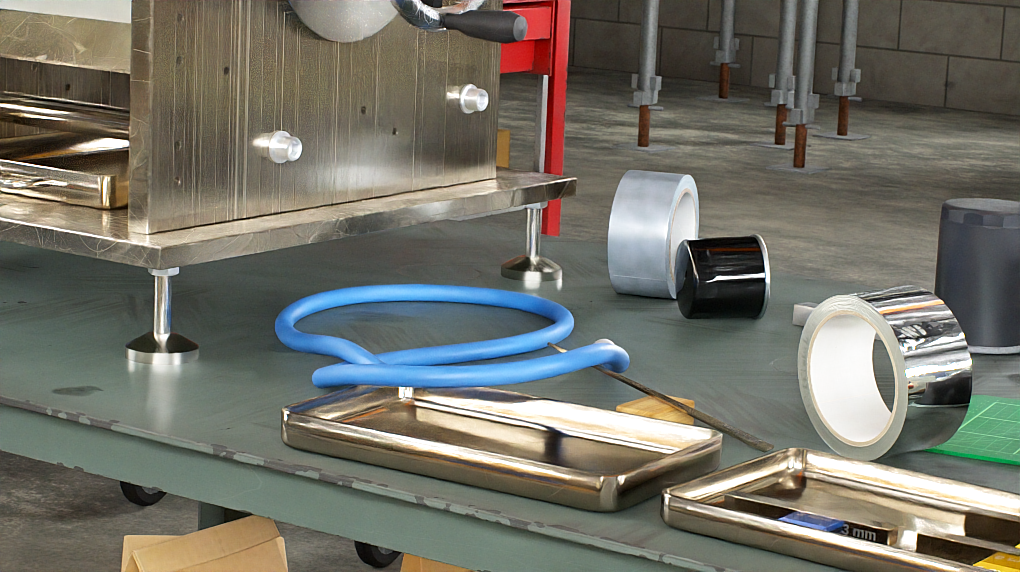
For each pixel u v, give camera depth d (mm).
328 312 2019
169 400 1704
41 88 2233
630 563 1446
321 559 3458
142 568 1927
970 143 8310
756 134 8301
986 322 1957
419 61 2065
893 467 1528
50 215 1892
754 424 1708
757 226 6435
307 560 3450
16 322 1930
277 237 1882
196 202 1866
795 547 1396
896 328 1577
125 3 1996
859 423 1647
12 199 1957
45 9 2028
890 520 1476
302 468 1549
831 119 8809
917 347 1577
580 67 10213
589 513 1474
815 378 1650
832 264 5931
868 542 1367
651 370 1860
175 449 1643
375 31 1991
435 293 2073
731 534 1420
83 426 1690
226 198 1893
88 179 1927
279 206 1945
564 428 1642
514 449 1601
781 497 1516
